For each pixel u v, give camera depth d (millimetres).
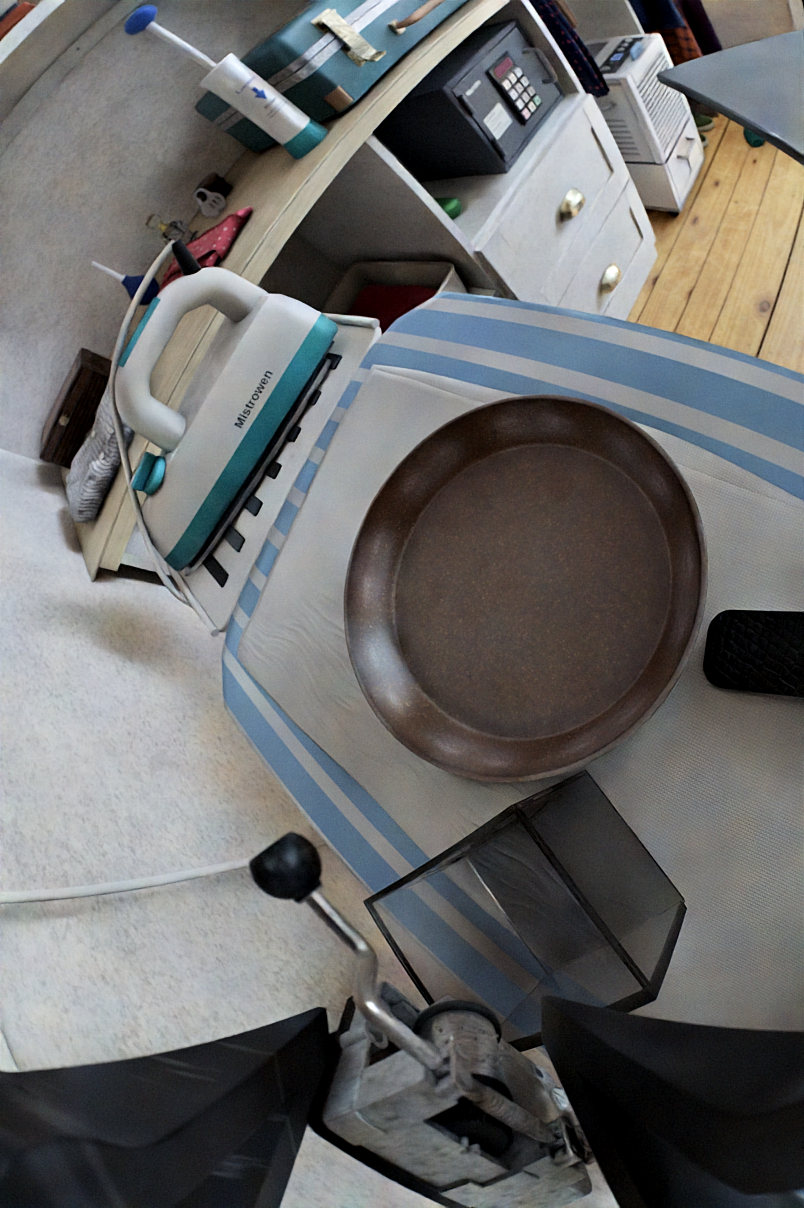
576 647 207
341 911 305
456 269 832
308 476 354
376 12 398
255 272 518
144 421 341
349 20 390
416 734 224
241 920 253
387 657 256
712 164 1067
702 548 165
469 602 243
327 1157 113
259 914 266
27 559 495
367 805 262
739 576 179
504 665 224
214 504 403
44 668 358
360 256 958
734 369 195
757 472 182
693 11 712
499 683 223
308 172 491
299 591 329
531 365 263
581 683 202
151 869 251
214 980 199
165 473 374
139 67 515
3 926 145
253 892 282
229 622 377
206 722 445
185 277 313
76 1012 130
